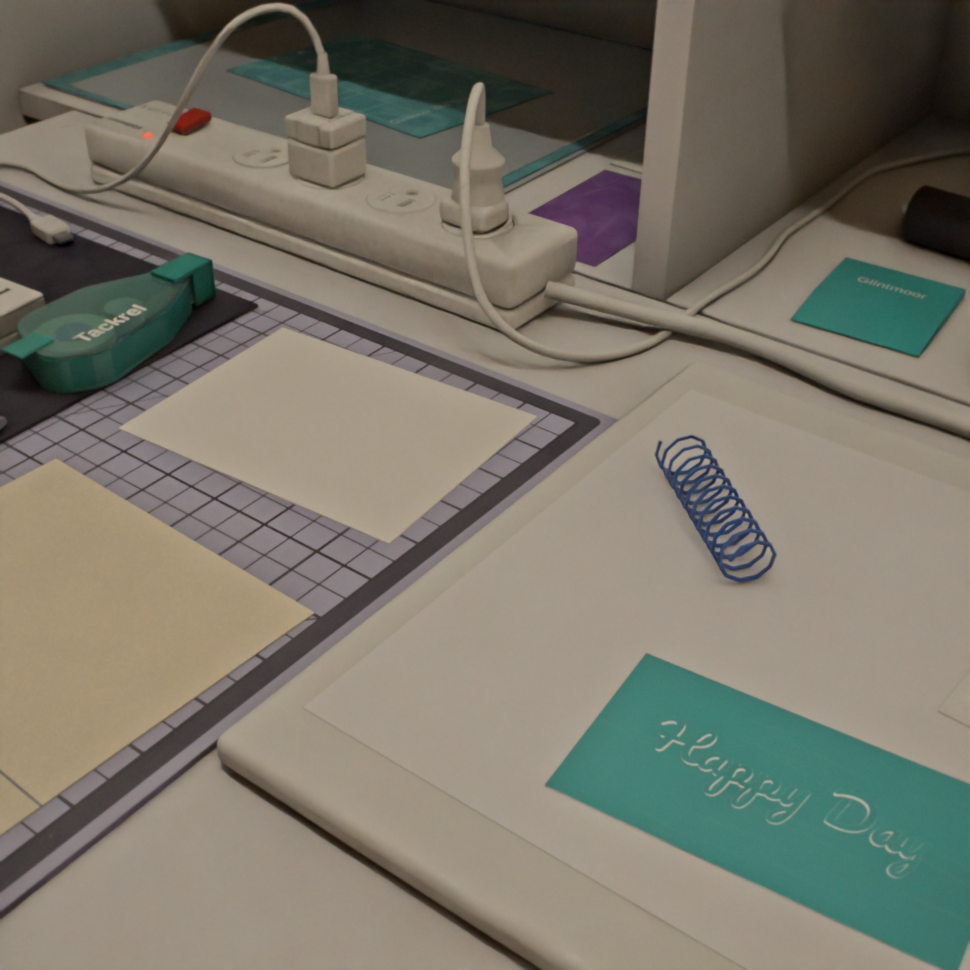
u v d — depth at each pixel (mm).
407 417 524
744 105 618
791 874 331
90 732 380
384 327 594
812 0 638
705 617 414
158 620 421
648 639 405
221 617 423
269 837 354
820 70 678
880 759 364
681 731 372
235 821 358
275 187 639
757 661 397
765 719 377
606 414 536
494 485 488
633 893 326
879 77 754
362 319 600
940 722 377
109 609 425
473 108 551
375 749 365
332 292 622
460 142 782
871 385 541
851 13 685
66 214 686
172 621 421
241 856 349
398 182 644
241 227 667
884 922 319
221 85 865
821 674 393
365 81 871
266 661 407
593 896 326
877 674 393
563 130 803
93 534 458
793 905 324
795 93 662
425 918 334
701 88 575
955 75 833
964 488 475
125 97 843
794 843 339
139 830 355
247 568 445
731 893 327
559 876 331
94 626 418
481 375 554
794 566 436
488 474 493
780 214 705
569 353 561
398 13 1015
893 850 337
